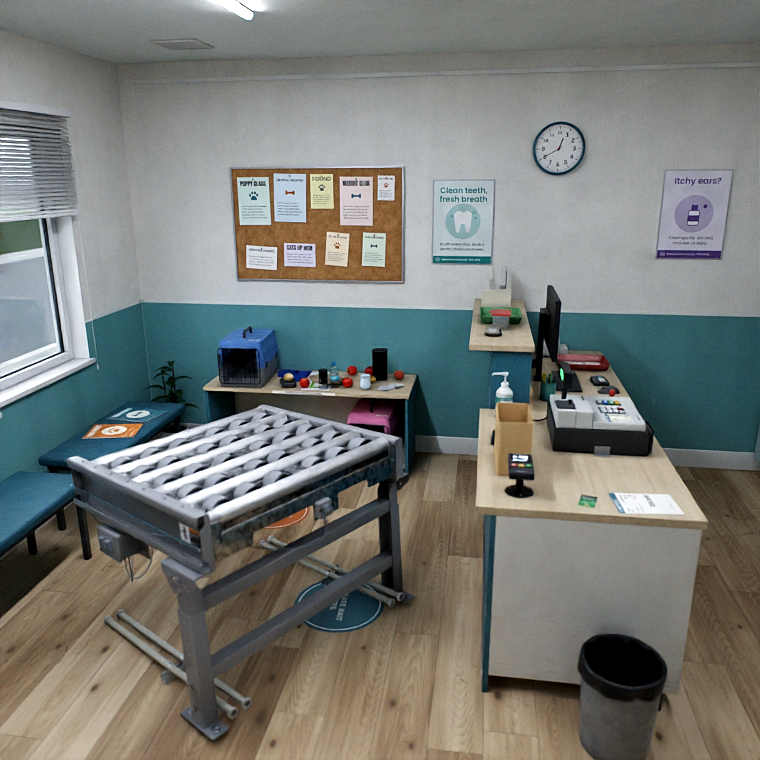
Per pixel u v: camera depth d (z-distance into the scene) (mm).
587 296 4255
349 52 3956
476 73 3979
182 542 2200
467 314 4405
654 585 2298
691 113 3878
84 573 3300
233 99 4250
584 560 2312
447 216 4241
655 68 3829
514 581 2376
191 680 2315
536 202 4144
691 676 2601
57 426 3848
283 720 2403
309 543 2606
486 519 3091
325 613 2986
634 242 4122
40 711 2450
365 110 4147
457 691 2533
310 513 3871
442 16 3067
